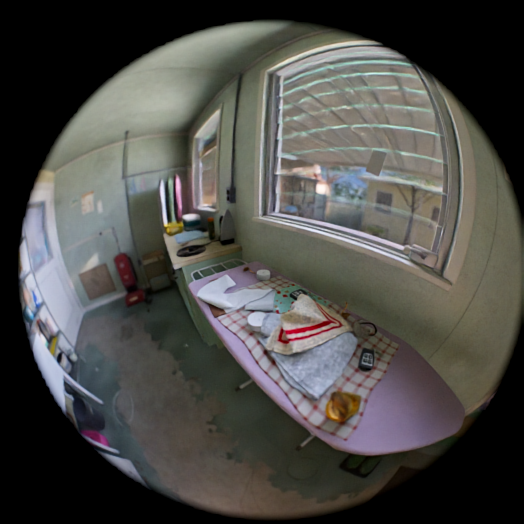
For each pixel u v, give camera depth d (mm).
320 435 162
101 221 1122
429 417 97
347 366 298
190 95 582
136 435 293
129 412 442
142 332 1214
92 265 1172
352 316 456
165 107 622
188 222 1350
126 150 950
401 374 242
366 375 266
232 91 570
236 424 653
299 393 249
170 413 604
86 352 653
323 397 235
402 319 376
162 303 1682
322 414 200
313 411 209
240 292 549
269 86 412
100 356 734
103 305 1386
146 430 384
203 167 2085
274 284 619
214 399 804
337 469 287
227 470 307
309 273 648
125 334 1115
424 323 312
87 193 787
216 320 432
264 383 271
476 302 153
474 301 160
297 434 598
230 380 969
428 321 300
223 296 518
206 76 382
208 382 923
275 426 659
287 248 705
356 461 292
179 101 616
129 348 987
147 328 1280
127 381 681
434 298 280
